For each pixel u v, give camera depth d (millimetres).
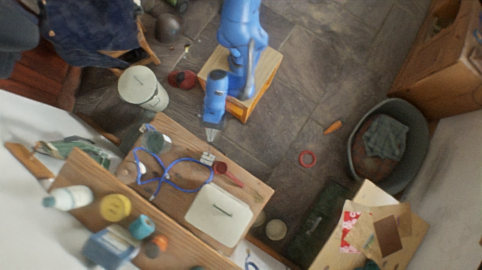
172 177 1231
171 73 2132
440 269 1130
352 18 2218
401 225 1378
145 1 2239
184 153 1245
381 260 1356
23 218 549
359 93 2128
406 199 1768
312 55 2171
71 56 1441
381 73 2151
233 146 2071
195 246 704
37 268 448
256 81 1476
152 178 1230
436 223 1364
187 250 703
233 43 862
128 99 1663
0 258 388
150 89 1669
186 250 703
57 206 575
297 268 1834
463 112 1625
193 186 1225
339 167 2051
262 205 1214
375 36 2200
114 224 700
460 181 1365
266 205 2007
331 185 1967
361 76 2147
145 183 1227
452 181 1433
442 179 1531
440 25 2080
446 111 1756
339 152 2066
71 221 686
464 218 1180
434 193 1530
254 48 894
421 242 1386
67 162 733
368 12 2226
